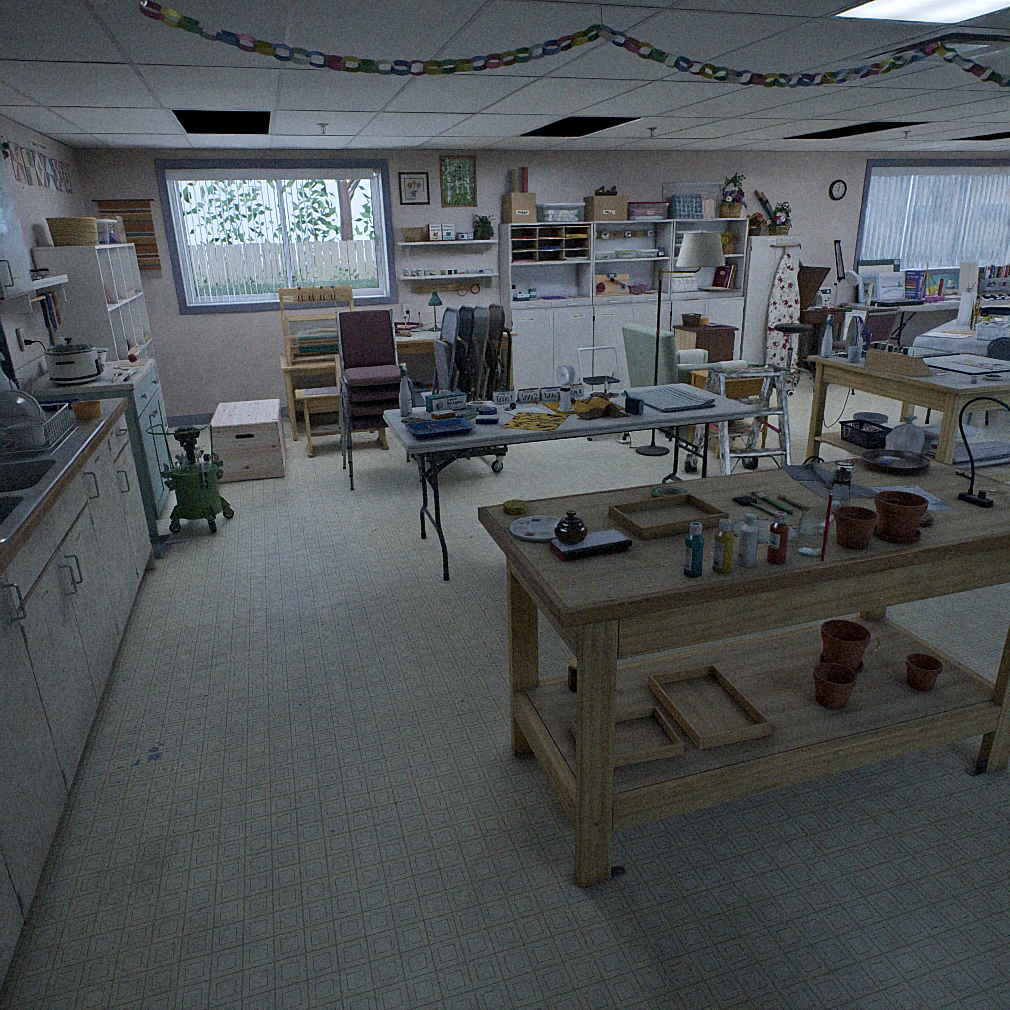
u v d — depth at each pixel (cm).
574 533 187.1
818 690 228.0
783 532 178.7
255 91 379.9
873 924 185.9
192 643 322.3
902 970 174.3
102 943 186.2
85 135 525.8
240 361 688.8
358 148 652.1
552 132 578.4
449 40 287.3
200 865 208.5
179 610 351.1
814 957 178.0
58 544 240.0
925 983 171.2
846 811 221.6
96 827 222.9
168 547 420.7
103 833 220.6
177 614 347.4
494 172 701.0
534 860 207.3
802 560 183.6
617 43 253.8
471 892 197.8
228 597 362.4
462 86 382.4
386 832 218.3
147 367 458.5
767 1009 166.5
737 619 183.7
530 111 469.3
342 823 222.0
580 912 191.2
